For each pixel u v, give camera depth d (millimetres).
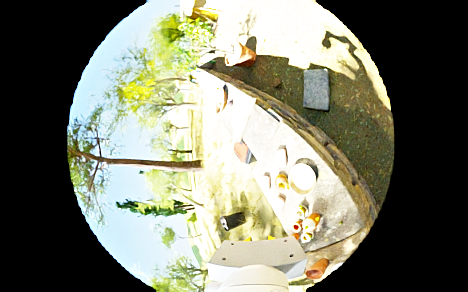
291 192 472
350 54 297
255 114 847
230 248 124
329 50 507
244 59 1563
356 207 153
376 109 248
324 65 649
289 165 496
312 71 760
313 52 700
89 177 2628
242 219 2146
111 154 5905
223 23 3051
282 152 508
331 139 726
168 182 6238
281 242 118
